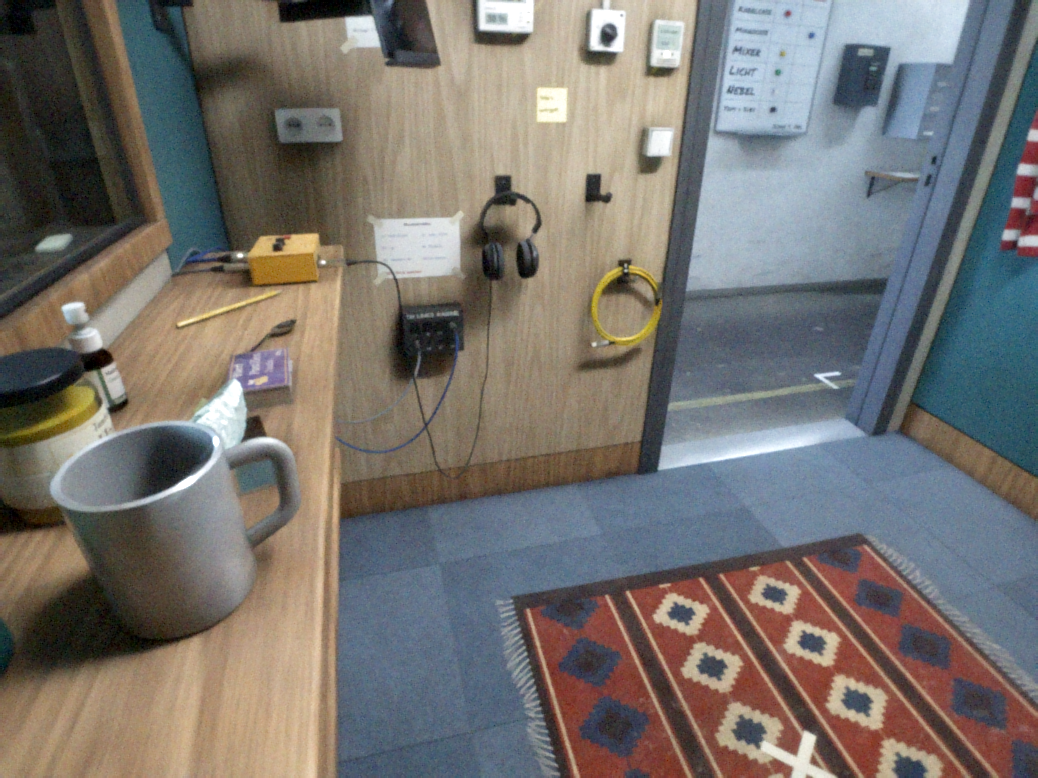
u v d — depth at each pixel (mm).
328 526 403
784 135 3291
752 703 1221
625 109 1389
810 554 1628
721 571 1569
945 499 1862
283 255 835
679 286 1656
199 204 1089
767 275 3728
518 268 1453
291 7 1012
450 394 1639
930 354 2080
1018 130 1677
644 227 1552
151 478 333
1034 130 1555
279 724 265
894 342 2057
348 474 1675
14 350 461
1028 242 1640
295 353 639
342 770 1088
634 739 1150
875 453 2105
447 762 1108
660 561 1608
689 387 2570
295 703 274
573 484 1918
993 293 1824
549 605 1459
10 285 561
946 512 1803
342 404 1564
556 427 1794
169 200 920
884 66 3145
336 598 859
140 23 845
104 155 773
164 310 757
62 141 751
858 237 3778
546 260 1523
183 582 289
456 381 1624
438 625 1403
